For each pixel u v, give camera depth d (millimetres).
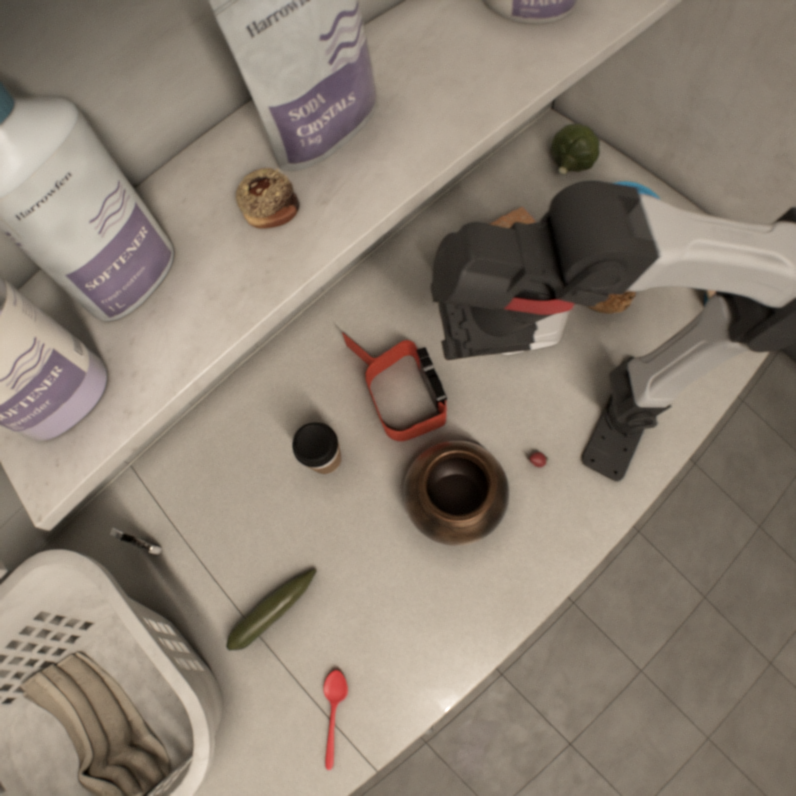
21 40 393
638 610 1541
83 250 429
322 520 870
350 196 528
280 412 942
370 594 820
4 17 371
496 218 1007
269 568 857
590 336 902
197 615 847
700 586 1527
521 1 558
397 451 889
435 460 757
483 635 774
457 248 440
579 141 940
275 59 433
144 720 795
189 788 544
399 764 1501
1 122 321
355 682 779
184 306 514
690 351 588
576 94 1007
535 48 567
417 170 527
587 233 388
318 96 481
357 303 990
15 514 816
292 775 742
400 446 891
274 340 991
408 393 919
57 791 769
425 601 804
